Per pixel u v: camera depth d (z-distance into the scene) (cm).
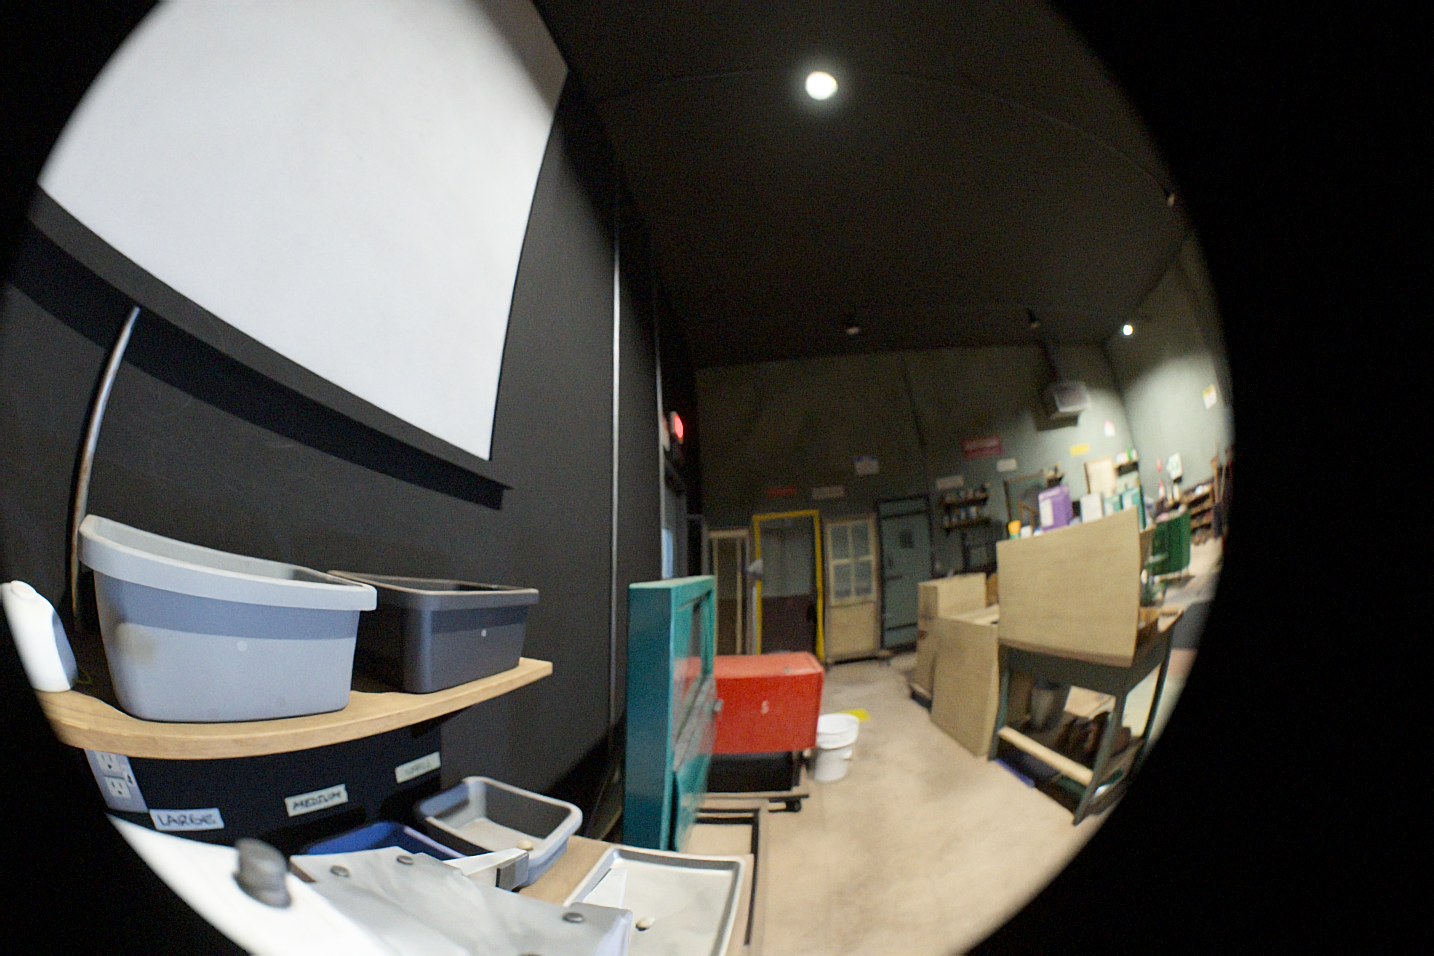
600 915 5.3
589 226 192.4
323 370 50.7
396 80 56.4
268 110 30.6
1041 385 397.4
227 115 23.7
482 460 88.9
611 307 216.0
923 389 490.7
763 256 380.9
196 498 30.7
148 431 24.2
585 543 151.2
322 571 49.3
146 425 23.9
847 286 405.9
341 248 52.6
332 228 50.0
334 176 48.2
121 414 20.1
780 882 72.5
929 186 239.6
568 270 159.7
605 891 8.1
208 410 33.4
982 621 157.6
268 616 22.7
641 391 264.1
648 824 59.0
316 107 39.6
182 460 29.2
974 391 454.1
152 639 11.5
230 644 18.4
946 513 428.2
